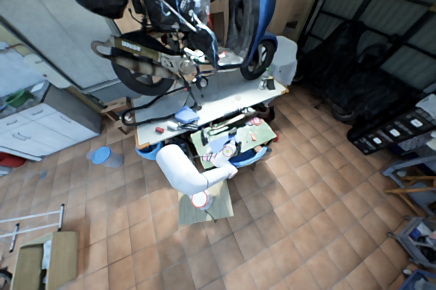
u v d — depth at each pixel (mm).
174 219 1446
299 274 1154
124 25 1274
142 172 1754
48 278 978
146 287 1151
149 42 769
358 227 1312
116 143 2026
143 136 1143
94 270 1221
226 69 1146
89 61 1400
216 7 1486
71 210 1527
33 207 1554
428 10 1081
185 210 923
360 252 1202
